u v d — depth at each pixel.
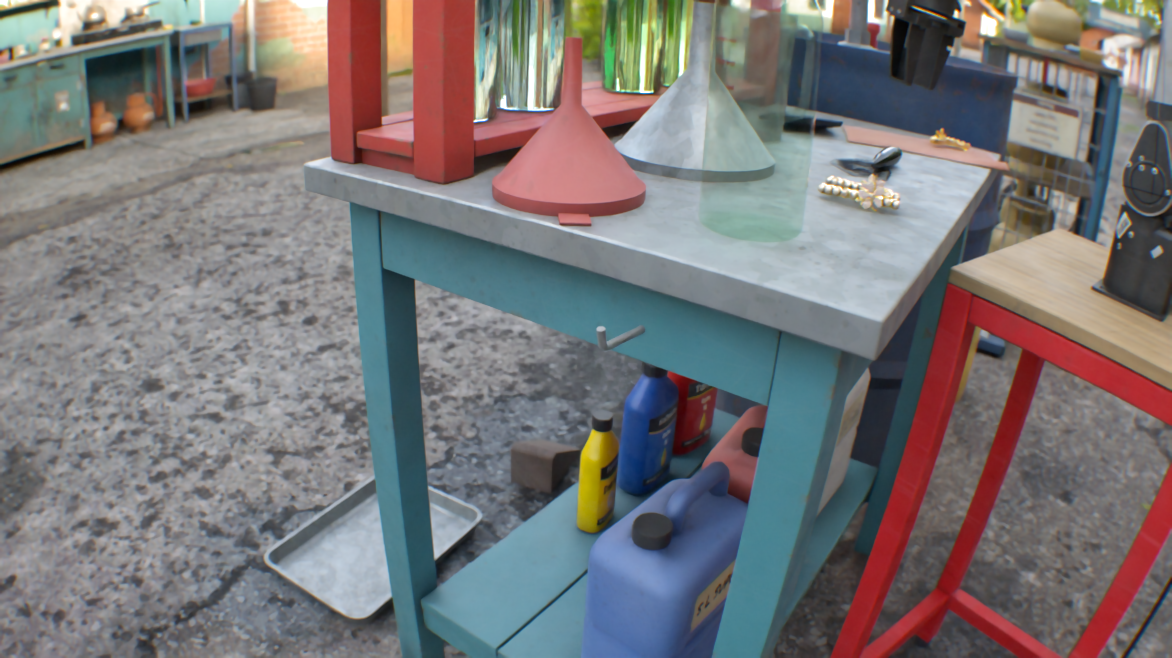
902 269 0.520
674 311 0.579
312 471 1.521
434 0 0.606
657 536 0.737
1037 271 0.653
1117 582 0.521
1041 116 2.035
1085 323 0.541
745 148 0.726
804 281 0.489
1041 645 0.899
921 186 0.765
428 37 0.624
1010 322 0.601
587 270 0.570
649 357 0.608
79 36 4.385
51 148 4.823
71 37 4.508
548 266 0.642
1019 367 0.875
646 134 0.744
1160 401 0.475
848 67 1.147
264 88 5.558
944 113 1.123
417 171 0.686
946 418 0.701
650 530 0.745
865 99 1.155
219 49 5.804
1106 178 1.972
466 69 0.648
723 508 0.828
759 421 0.992
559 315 0.653
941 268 1.074
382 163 0.728
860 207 0.664
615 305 0.612
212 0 5.569
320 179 0.741
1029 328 0.584
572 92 0.607
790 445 0.550
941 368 0.676
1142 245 0.565
